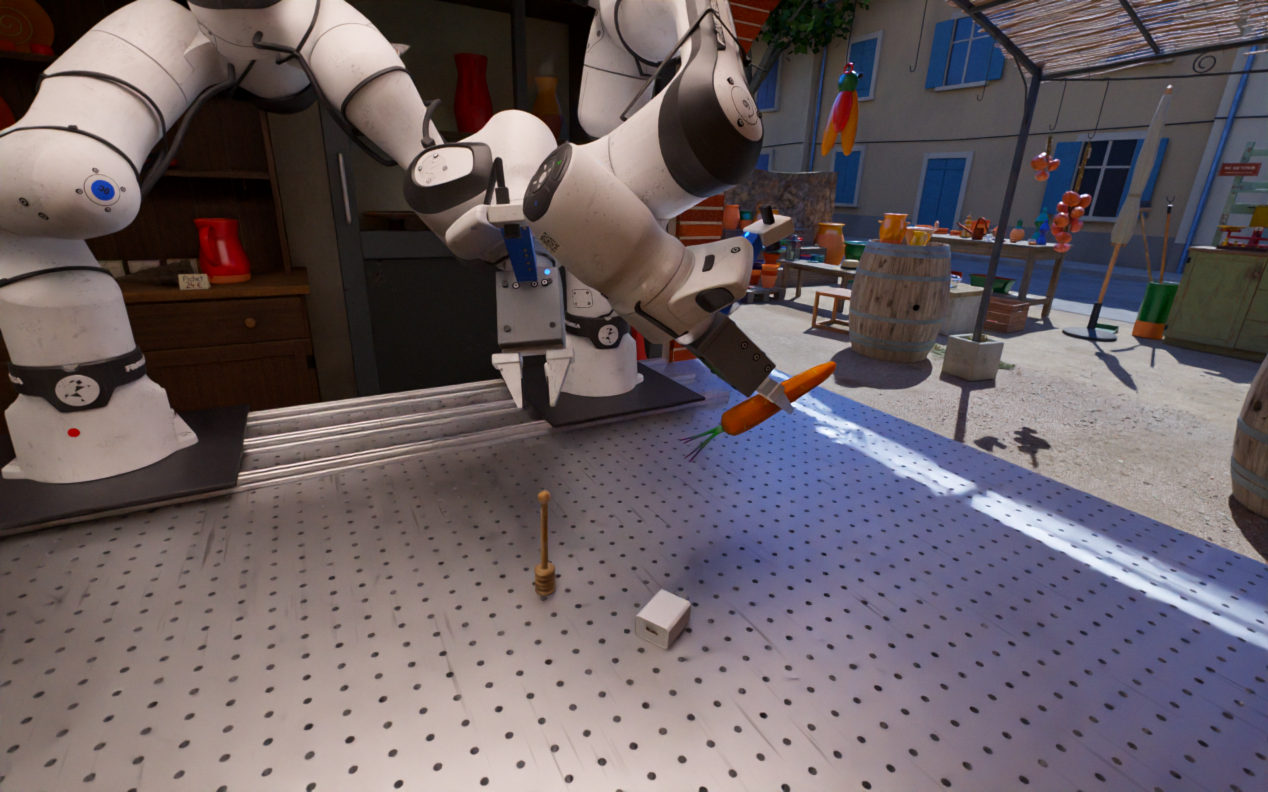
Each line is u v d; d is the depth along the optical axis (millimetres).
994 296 6493
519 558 617
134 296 1764
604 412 952
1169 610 573
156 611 524
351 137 755
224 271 1933
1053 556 654
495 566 602
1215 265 5039
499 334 600
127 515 668
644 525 685
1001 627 542
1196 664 506
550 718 433
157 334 1830
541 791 381
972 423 3365
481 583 576
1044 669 495
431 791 379
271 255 2306
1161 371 4561
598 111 862
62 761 389
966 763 412
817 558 635
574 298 992
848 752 415
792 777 396
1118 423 3445
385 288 1992
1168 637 537
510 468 810
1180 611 572
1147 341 5551
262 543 626
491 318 2217
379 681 460
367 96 715
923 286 4288
